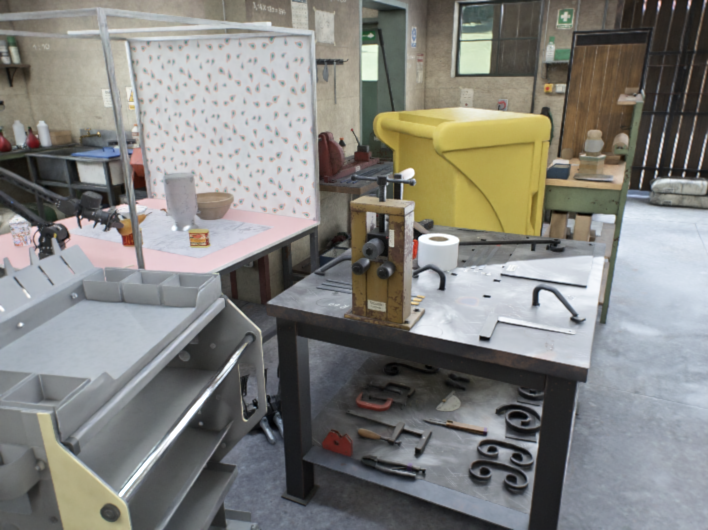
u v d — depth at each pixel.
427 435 2.083
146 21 4.473
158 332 1.289
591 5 5.228
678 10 6.151
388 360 2.664
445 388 2.428
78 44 4.867
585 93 3.968
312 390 2.792
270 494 2.117
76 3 4.730
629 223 5.683
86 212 2.348
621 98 3.337
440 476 1.909
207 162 3.470
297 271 3.883
